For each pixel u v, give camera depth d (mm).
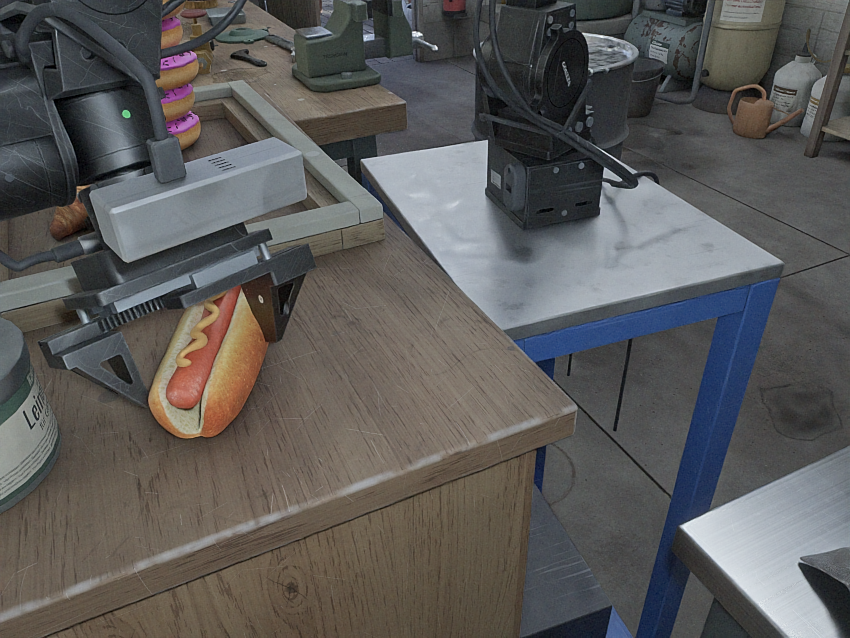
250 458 391
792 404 1795
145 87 269
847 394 1821
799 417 1754
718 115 3701
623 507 1533
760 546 497
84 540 347
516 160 676
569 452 1676
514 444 412
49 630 329
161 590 348
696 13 3825
